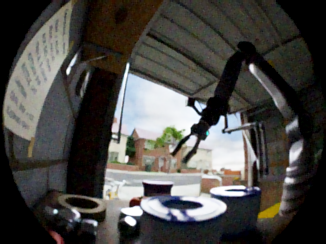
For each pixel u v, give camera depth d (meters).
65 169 0.505
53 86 0.212
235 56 0.407
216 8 0.721
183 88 1.854
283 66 1.073
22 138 0.109
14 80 0.060
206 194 4.141
